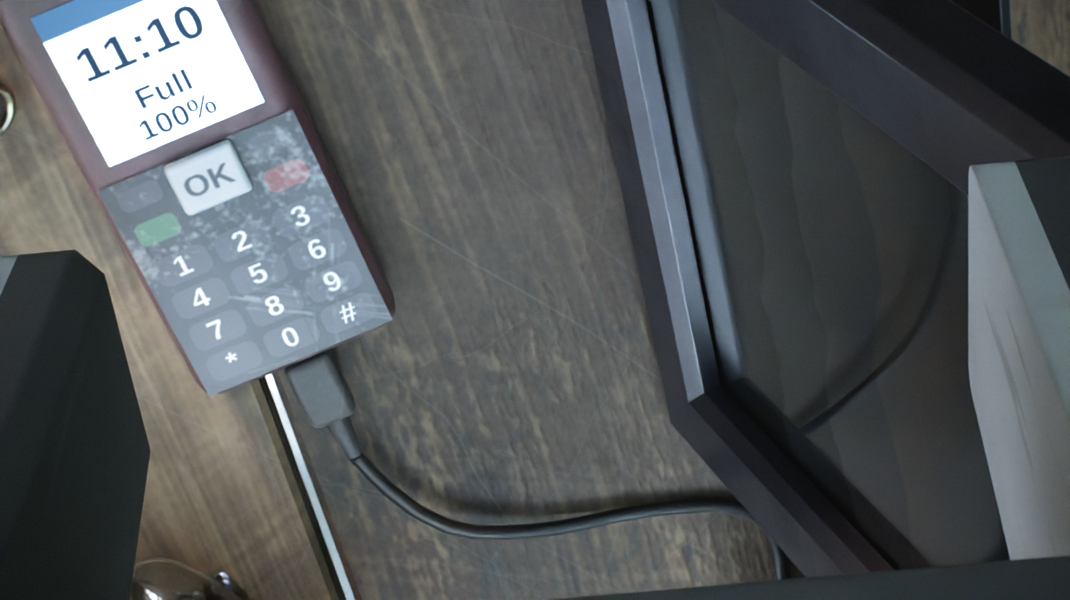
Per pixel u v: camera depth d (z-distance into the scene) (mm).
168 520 538
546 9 493
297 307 500
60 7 455
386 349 527
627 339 539
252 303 497
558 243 522
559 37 496
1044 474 145
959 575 105
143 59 464
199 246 487
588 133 510
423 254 516
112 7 457
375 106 496
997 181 162
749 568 581
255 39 467
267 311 499
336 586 568
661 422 553
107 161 473
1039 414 144
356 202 506
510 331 531
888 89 356
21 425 147
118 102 467
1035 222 156
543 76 500
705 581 580
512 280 525
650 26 474
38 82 463
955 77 338
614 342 539
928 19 352
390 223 511
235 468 535
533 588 570
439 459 545
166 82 467
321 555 554
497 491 553
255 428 530
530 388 540
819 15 371
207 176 477
